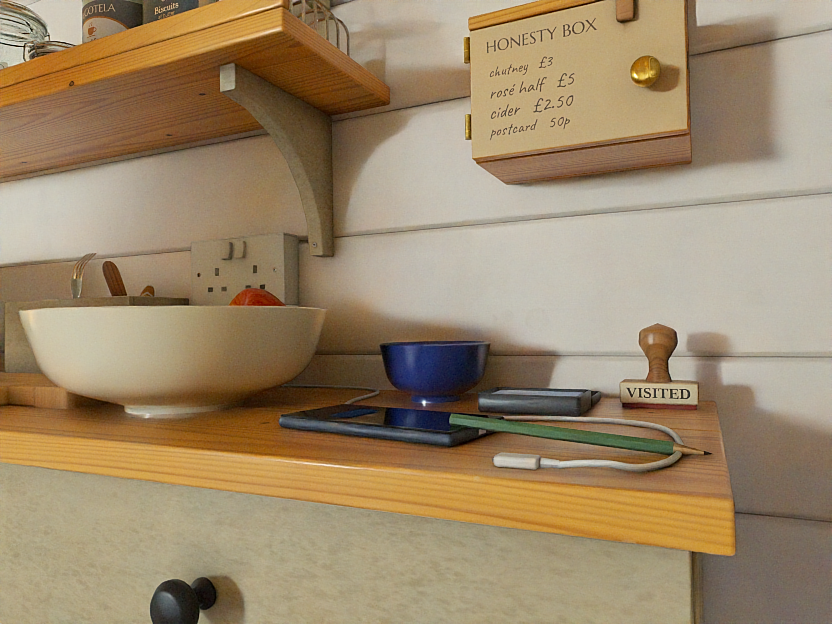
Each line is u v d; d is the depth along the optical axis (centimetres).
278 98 63.9
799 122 53.1
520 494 28.5
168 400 50.0
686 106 46.8
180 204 83.8
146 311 45.0
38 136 79.0
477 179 65.6
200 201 82.3
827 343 52.1
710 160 56.1
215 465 36.3
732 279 55.1
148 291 80.9
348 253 72.2
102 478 42.5
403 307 69.2
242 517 37.3
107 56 61.3
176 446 38.0
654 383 50.9
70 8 94.0
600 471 29.8
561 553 29.1
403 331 69.2
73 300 76.3
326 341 73.5
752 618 54.3
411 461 32.7
